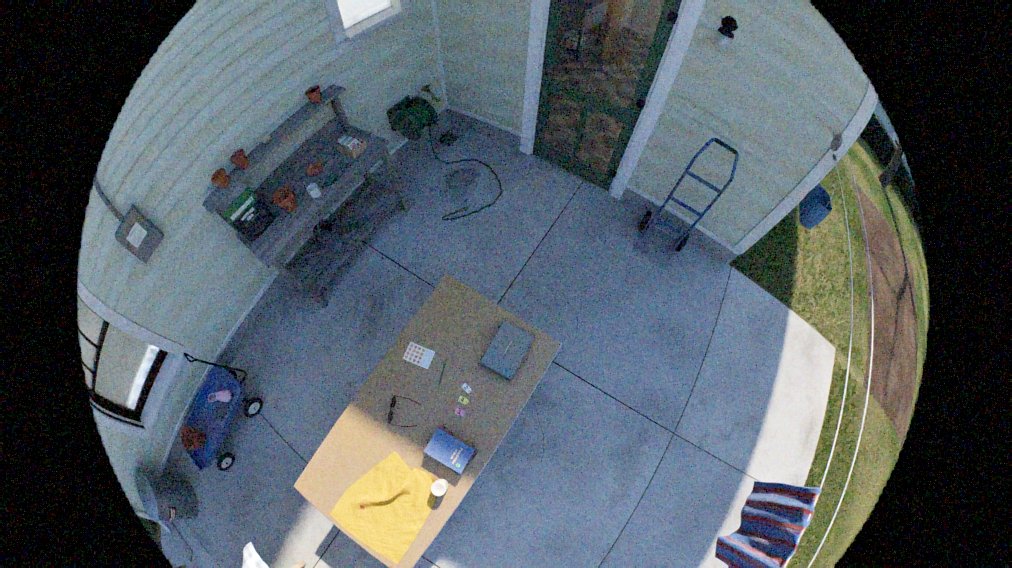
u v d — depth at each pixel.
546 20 1.885
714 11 1.184
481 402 1.596
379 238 2.812
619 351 2.457
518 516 1.991
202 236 1.613
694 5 1.229
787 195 1.831
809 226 1.358
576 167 3.041
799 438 2.120
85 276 0.676
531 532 1.945
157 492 1.283
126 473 1.088
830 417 2.133
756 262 2.814
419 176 3.094
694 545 1.846
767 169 1.815
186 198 1.376
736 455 2.113
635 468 2.115
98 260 0.812
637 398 2.316
